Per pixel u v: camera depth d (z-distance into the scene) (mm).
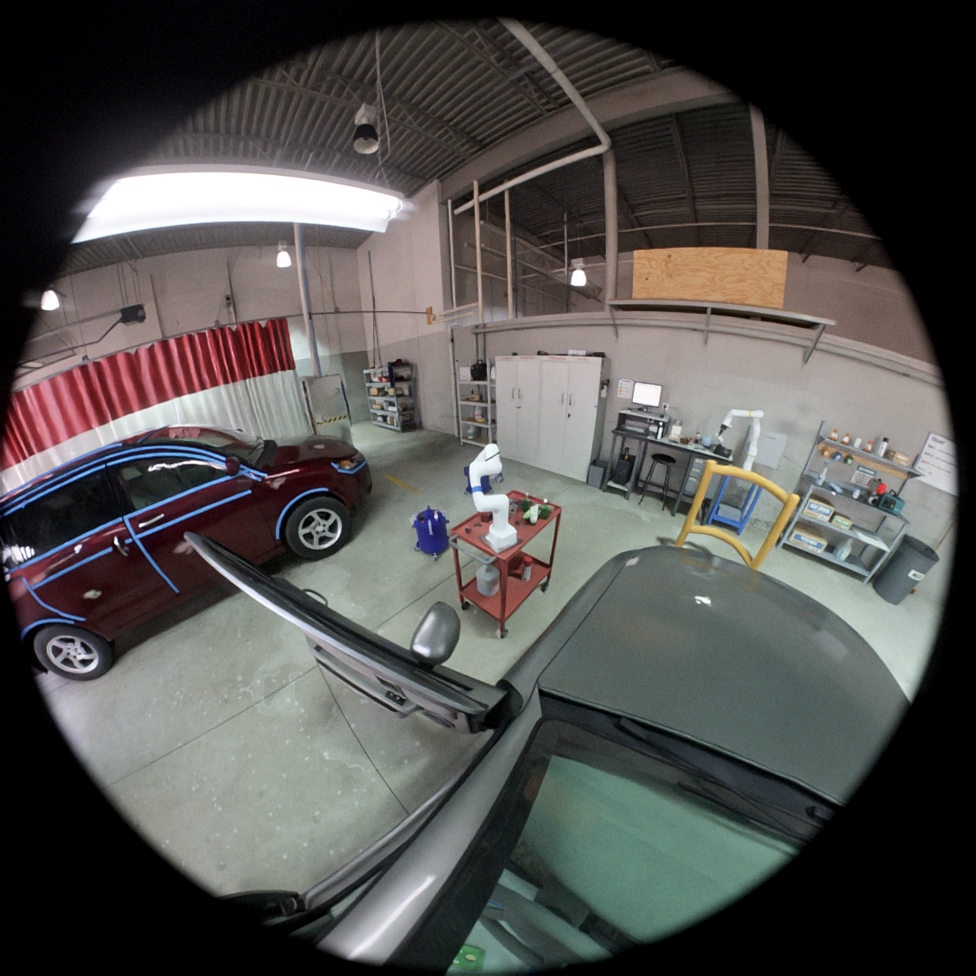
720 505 2599
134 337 3073
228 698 1153
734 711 442
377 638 812
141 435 1293
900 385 835
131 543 1098
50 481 652
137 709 834
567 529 2822
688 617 802
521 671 714
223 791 669
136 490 1395
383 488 3912
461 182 3305
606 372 3186
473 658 1600
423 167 3055
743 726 396
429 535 2375
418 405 6962
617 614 874
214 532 1603
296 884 407
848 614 1169
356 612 1932
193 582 1537
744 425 2305
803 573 1728
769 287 1361
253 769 829
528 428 4201
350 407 8249
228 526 1685
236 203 524
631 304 2403
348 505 2575
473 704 589
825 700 355
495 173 2880
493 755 404
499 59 994
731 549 2246
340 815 740
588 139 2219
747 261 1388
